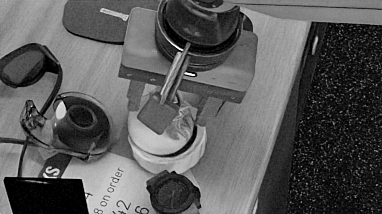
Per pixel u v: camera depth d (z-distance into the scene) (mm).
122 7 834
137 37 558
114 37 809
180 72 515
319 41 1676
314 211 1520
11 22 880
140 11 570
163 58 551
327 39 1783
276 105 698
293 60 723
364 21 387
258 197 768
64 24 845
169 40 520
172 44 519
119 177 703
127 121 681
